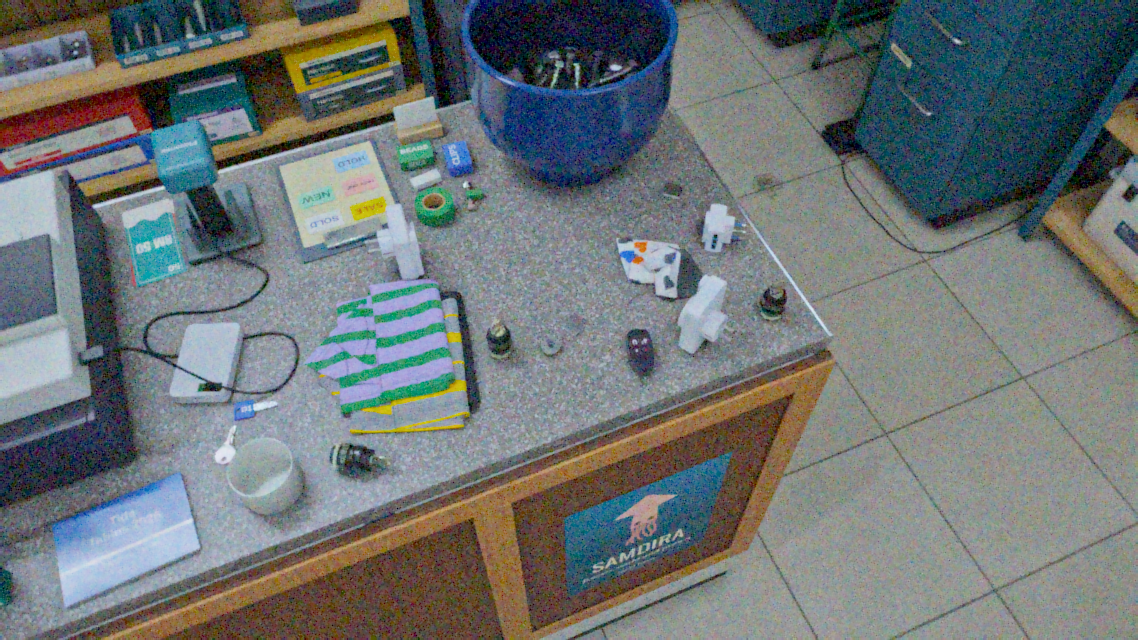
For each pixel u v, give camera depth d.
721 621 1.785
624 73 1.203
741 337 1.086
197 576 0.922
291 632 1.108
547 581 1.358
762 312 1.089
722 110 2.672
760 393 1.089
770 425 1.209
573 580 1.404
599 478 1.114
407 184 1.241
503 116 1.089
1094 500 1.931
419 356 1.042
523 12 1.217
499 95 1.064
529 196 1.226
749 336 1.087
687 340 1.049
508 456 0.994
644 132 1.125
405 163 1.246
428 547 1.069
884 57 2.244
